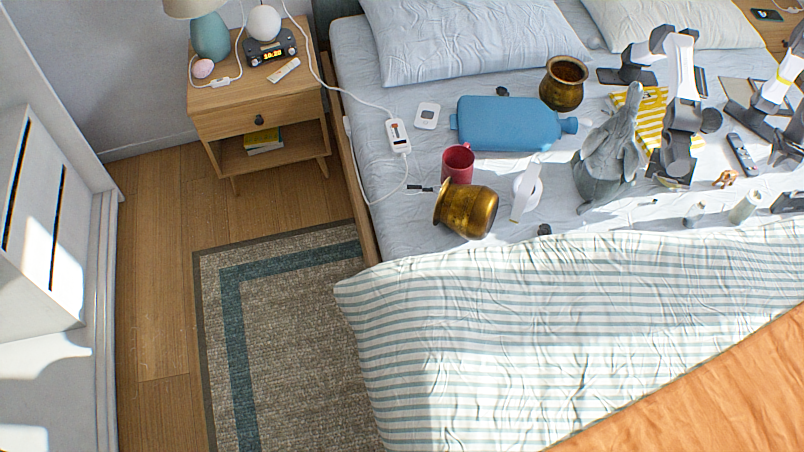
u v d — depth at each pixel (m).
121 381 1.706
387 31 1.607
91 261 1.850
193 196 2.102
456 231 1.290
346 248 1.969
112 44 1.748
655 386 1.073
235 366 1.739
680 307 1.167
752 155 1.487
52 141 1.712
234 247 1.975
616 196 1.405
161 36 1.789
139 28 1.732
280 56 1.716
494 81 1.627
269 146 1.973
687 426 1.015
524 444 1.019
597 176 1.311
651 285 1.192
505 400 1.068
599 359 1.112
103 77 1.852
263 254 1.958
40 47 1.651
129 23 1.702
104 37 1.713
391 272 1.215
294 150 1.988
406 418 1.088
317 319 1.828
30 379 1.608
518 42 1.565
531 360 1.115
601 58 1.689
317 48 2.034
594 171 1.310
